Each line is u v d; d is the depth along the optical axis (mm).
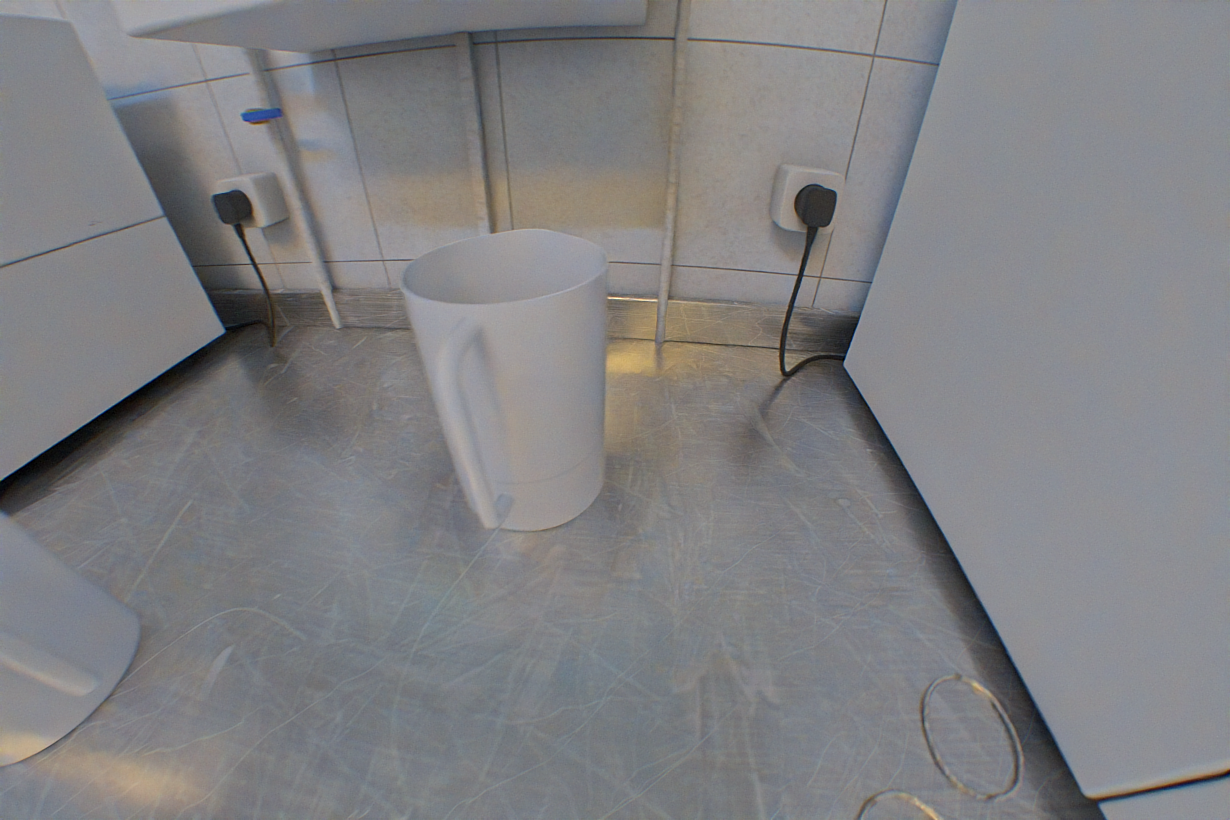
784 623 255
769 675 228
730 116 405
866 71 360
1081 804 157
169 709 196
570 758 195
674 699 220
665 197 466
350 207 503
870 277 489
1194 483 130
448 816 172
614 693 223
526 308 208
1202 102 125
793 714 209
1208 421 127
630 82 397
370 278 565
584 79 399
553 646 246
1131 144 156
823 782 181
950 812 164
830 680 223
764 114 400
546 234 312
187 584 261
